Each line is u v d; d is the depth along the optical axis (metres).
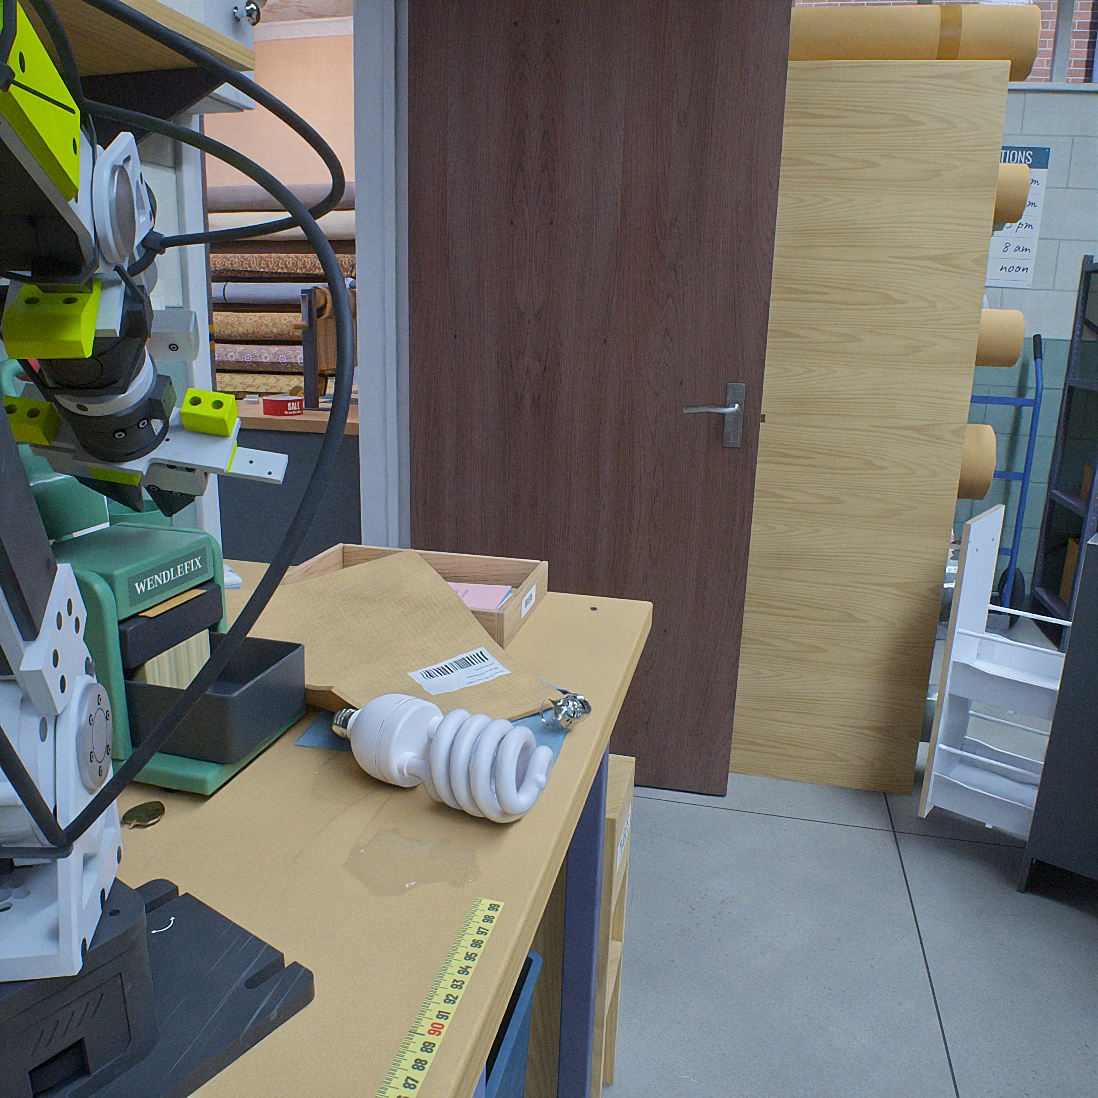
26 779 0.262
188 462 0.547
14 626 0.277
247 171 0.322
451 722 0.550
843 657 2.269
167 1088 0.333
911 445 2.106
